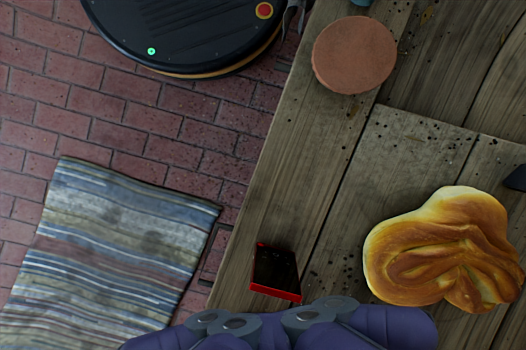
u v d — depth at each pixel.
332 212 0.343
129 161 1.235
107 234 1.286
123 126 1.212
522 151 0.327
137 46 0.907
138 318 1.349
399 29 0.309
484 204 0.302
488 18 0.333
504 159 0.329
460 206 0.300
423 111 0.351
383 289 0.312
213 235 0.454
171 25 0.895
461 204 0.301
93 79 1.182
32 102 1.204
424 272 0.299
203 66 0.915
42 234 1.289
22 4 1.145
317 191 0.340
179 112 1.198
